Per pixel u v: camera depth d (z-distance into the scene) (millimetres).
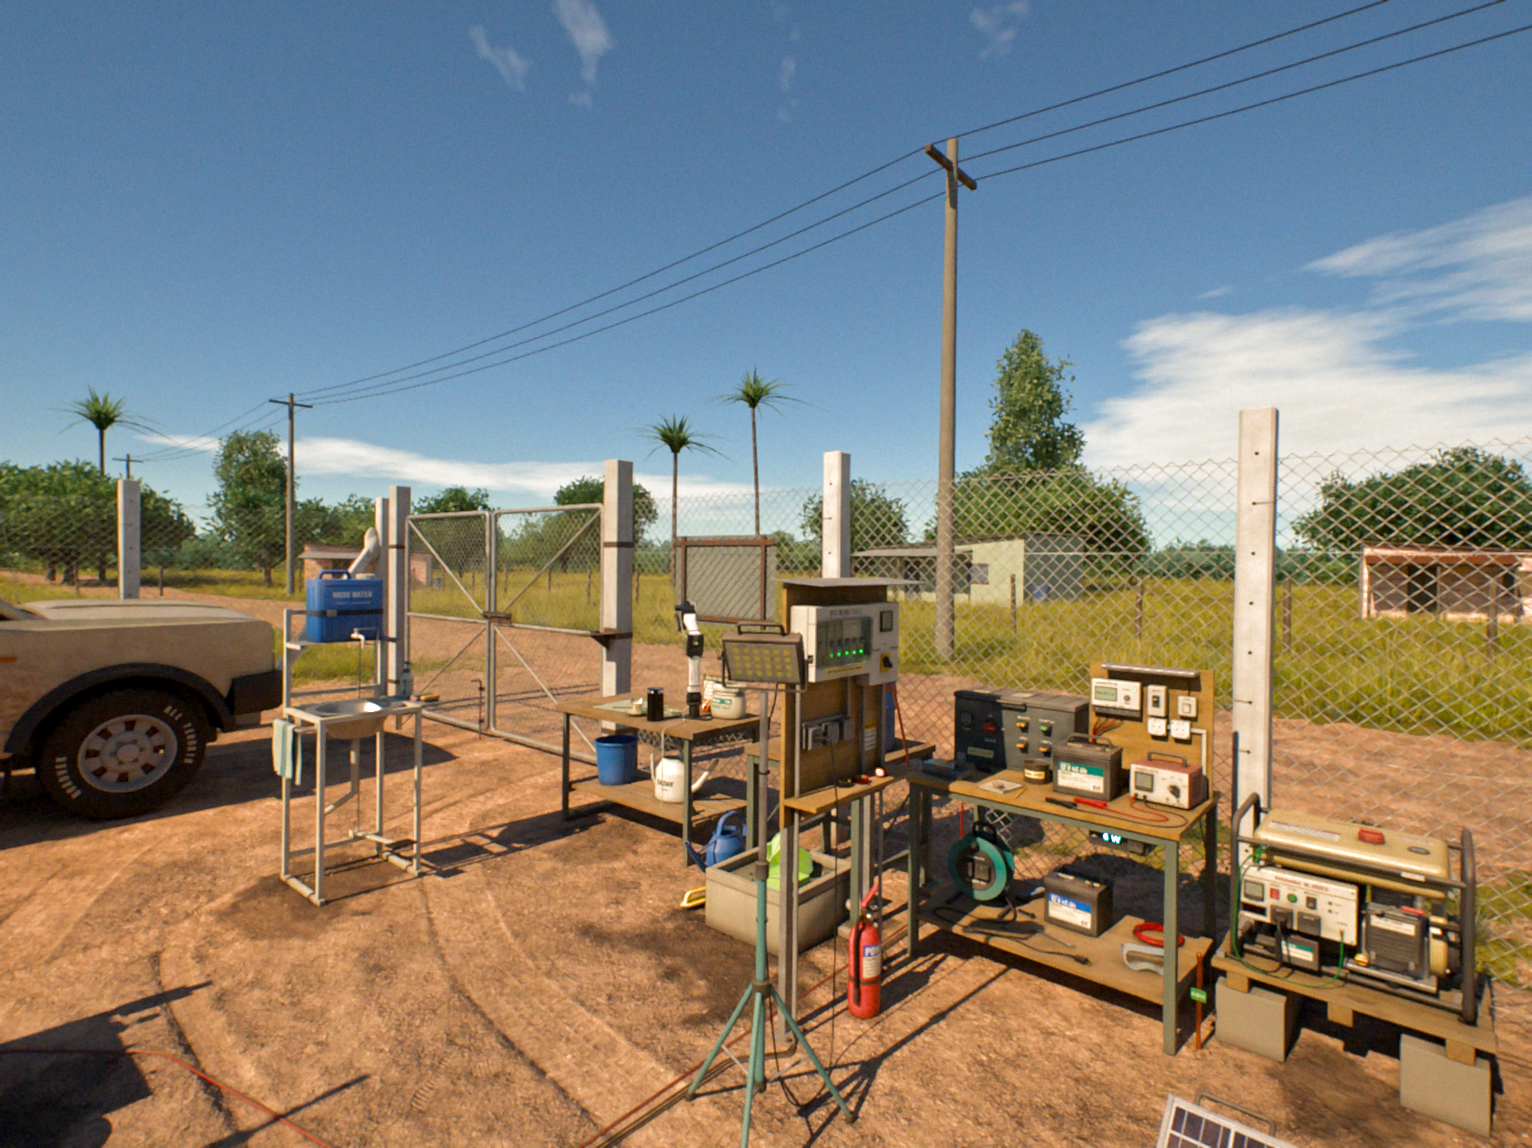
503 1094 2318
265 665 5297
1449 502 41812
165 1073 2412
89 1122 2208
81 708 4557
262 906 3547
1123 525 38194
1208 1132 1642
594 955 3128
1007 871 3220
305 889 3672
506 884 3800
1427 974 2402
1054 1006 2810
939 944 3251
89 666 4558
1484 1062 2250
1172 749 2976
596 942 3233
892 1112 2259
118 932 3305
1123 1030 2674
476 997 2823
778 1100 2302
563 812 4727
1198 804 2830
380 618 3979
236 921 3402
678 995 2847
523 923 3397
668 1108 2264
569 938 3266
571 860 4106
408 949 3166
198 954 3123
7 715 4321
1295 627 19421
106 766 4692
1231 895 2627
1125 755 3084
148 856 4134
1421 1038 2355
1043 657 12581
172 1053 2507
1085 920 2991
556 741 6800
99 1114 2239
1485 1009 2379
